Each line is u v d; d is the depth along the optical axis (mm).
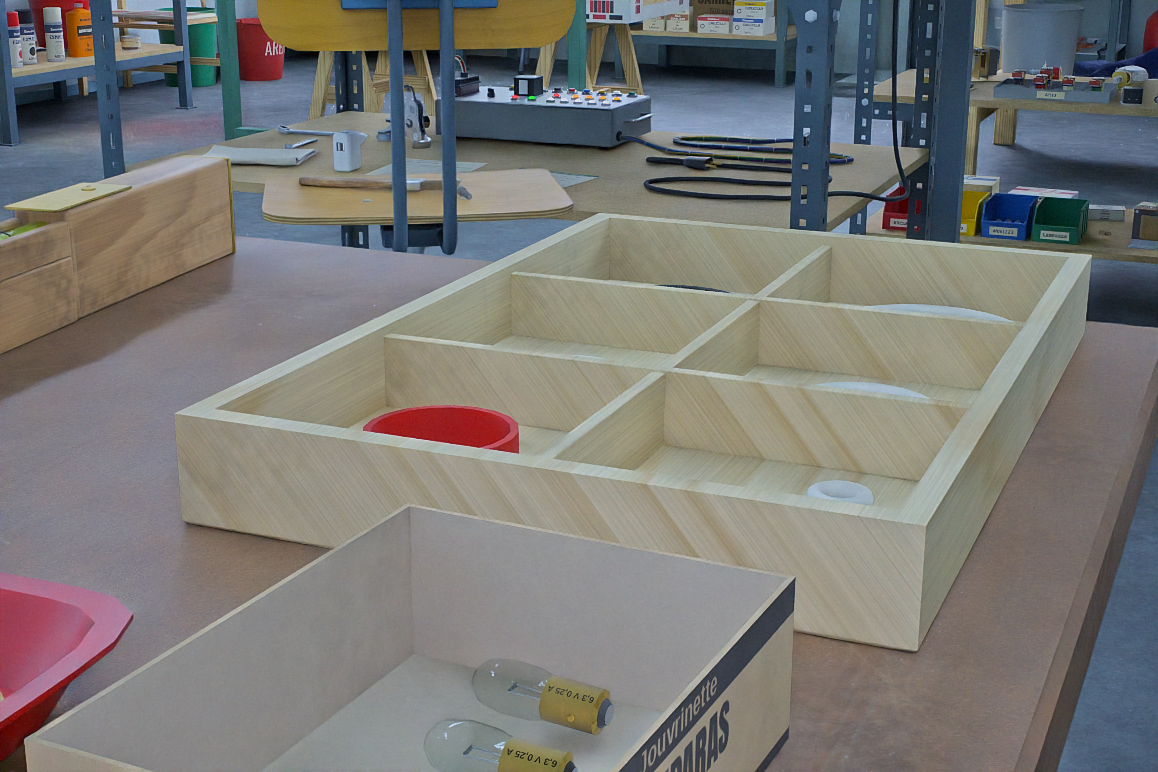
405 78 6064
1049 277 597
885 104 3802
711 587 320
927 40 2835
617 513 378
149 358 575
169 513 437
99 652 320
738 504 366
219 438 418
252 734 306
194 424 420
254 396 441
